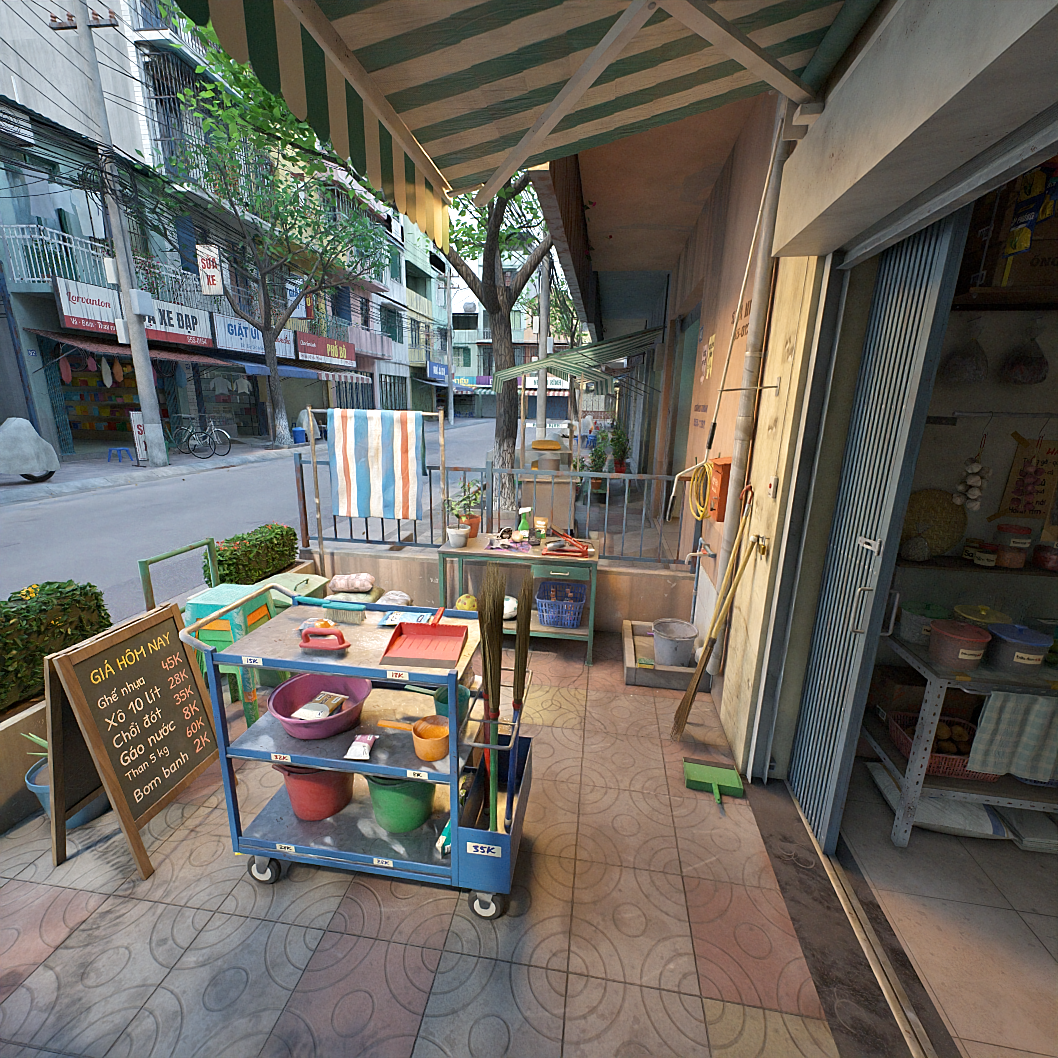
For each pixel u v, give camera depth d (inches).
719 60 65.99
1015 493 75.23
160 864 75.39
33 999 58.87
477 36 53.10
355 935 66.03
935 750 84.41
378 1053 54.45
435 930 66.82
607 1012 58.46
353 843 70.12
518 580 154.45
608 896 71.90
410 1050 54.74
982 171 46.62
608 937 66.48
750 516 98.62
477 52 55.33
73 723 71.61
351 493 149.88
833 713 77.96
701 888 73.46
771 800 89.99
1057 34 30.00
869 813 87.84
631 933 67.05
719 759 99.96
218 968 62.09
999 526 84.38
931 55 38.71
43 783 79.28
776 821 85.52
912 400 62.62
